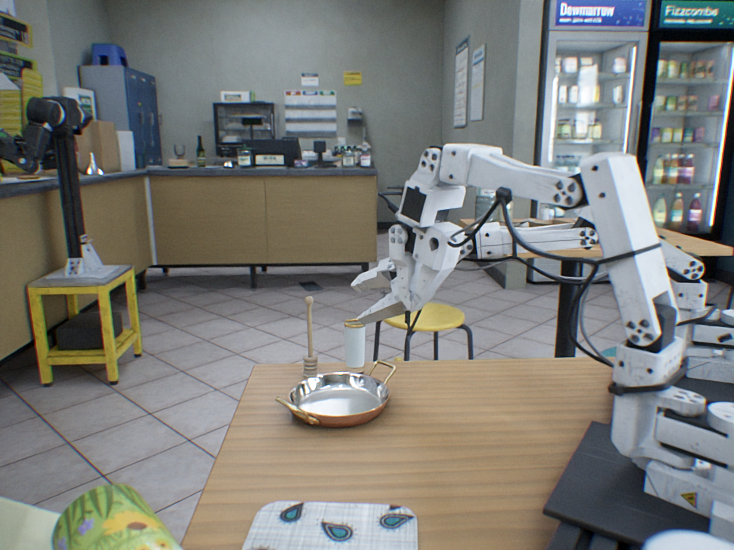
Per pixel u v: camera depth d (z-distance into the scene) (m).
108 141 3.382
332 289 4.147
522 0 3.708
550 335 3.150
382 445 0.586
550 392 0.711
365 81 6.619
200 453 1.950
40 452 1.958
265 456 0.566
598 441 0.501
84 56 5.700
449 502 0.493
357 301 3.831
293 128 6.682
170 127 6.611
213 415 2.223
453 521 0.468
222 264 4.040
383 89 6.651
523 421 0.637
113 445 2.002
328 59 6.540
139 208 3.734
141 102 5.977
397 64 6.596
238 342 3.040
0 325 2.219
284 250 3.999
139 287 4.039
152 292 4.064
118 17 6.312
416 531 0.453
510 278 4.141
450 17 6.135
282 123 6.673
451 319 1.964
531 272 4.246
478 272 4.696
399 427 0.623
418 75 6.637
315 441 0.594
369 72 6.598
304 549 0.433
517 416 0.648
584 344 3.008
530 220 2.010
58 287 2.384
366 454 0.569
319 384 0.713
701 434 0.398
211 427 2.129
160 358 2.814
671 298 0.432
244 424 0.630
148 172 3.795
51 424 2.152
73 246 2.497
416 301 0.578
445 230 0.535
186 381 2.541
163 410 2.264
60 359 2.456
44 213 2.554
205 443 2.015
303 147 6.750
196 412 2.248
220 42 6.431
